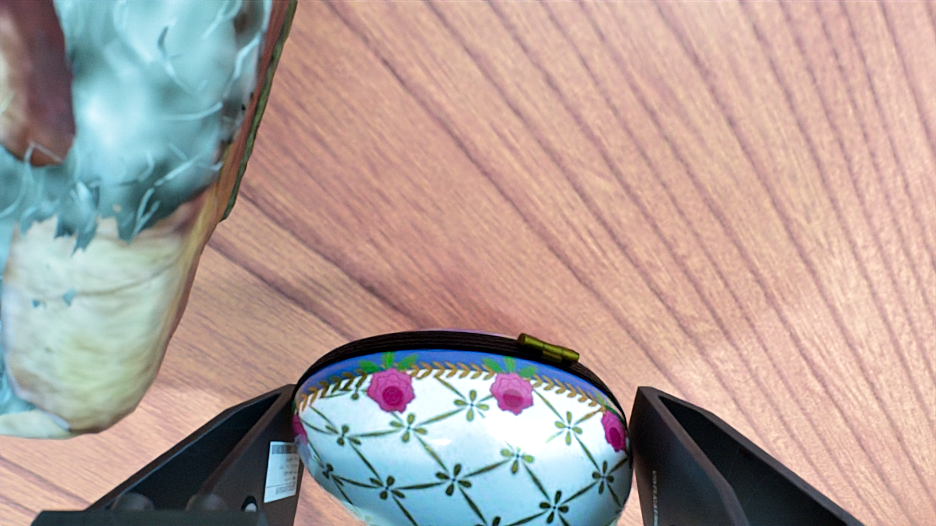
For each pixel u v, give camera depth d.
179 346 0.125
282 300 0.122
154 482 0.093
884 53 0.107
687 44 0.102
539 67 0.101
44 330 0.052
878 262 0.135
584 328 0.136
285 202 0.109
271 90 0.098
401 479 0.092
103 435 0.137
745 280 0.134
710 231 0.125
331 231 0.114
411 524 0.094
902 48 0.107
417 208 0.113
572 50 0.100
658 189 0.117
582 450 0.099
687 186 0.118
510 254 0.122
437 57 0.098
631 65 0.103
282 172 0.106
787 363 0.151
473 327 0.132
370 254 0.118
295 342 0.128
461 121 0.105
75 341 0.052
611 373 0.145
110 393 0.057
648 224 0.122
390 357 0.101
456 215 0.115
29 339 0.052
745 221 0.124
